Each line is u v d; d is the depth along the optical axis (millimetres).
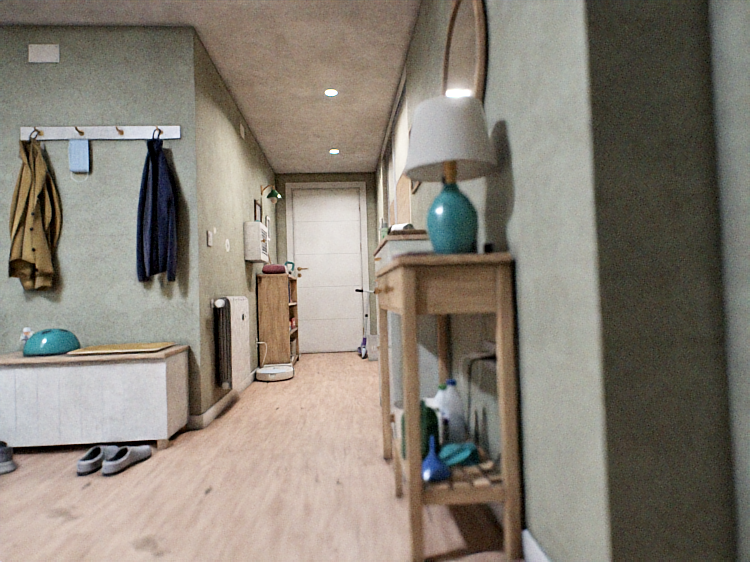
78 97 2661
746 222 855
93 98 2667
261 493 1747
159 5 2520
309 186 6021
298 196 6041
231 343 2963
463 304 1283
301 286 6010
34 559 1343
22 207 2465
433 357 2211
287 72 3317
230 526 1501
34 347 2286
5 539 1464
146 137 2665
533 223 1167
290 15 2648
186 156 2692
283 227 5995
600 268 889
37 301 2613
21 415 2254
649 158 902
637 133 902
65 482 1917
